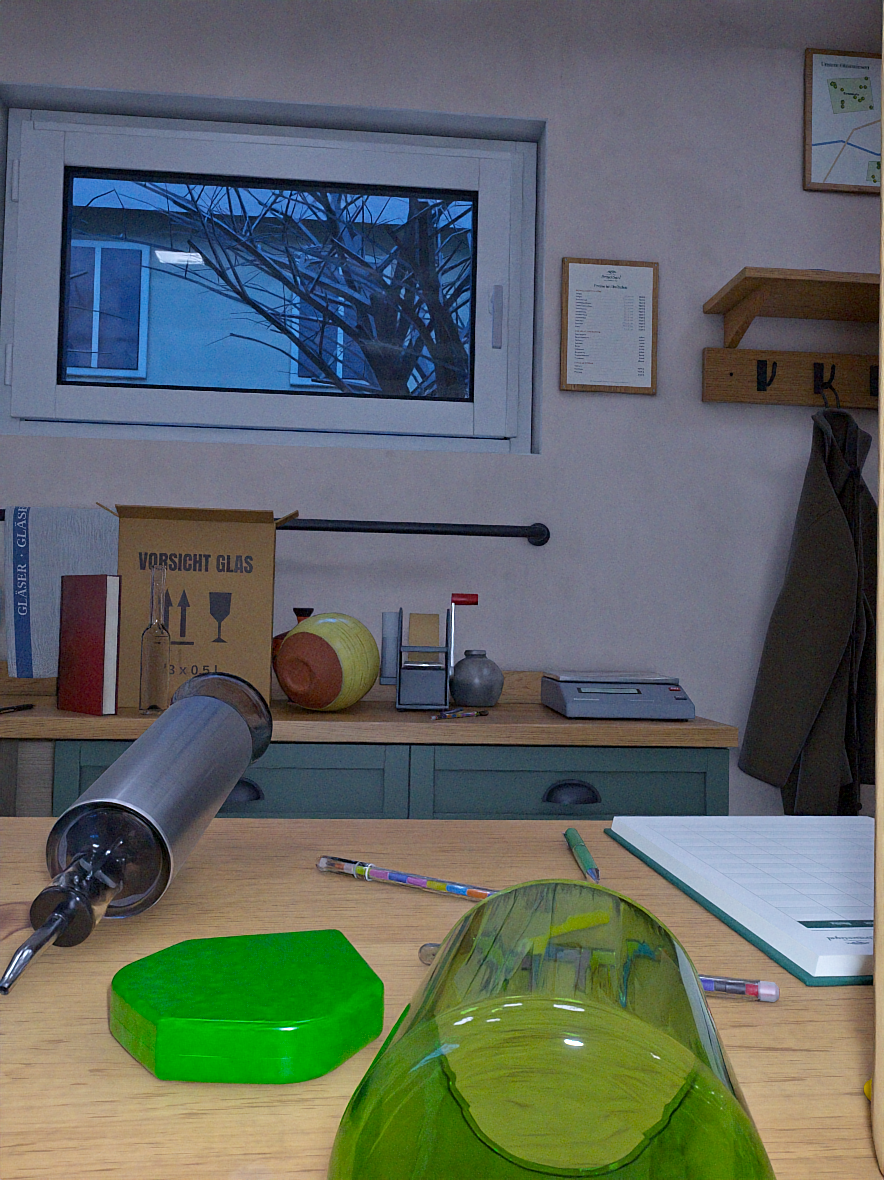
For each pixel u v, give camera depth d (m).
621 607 2.146
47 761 2.020
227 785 0.570
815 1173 0.272
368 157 2.208
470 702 1.975
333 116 2.171
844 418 2.108
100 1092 0.309
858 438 2.076
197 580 1.822
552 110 2.165
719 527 2.171
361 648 1.771
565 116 2.168
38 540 1.968
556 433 2.145
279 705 1.915
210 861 0.604
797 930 0.453
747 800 2.158
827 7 2.228
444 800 1.669
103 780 0.499
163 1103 0.303
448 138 2.243
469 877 0.580
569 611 2.136
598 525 2.147
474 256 2.228
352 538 2.100
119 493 2.060
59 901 0.426
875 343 2.215
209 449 2.079
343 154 2.203
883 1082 0.263
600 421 2.154
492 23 2.159
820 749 2.005
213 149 2.178
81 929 0.428
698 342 2.179
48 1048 0.339
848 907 0.493
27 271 2.135
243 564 1.835
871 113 2.217
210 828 0.698
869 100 2.218
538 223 2.231
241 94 2.107
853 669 2.012
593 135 2.172
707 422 2.175
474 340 2.222
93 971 0.413
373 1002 0.345
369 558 2.101
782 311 2.151
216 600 1.825
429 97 2.142
